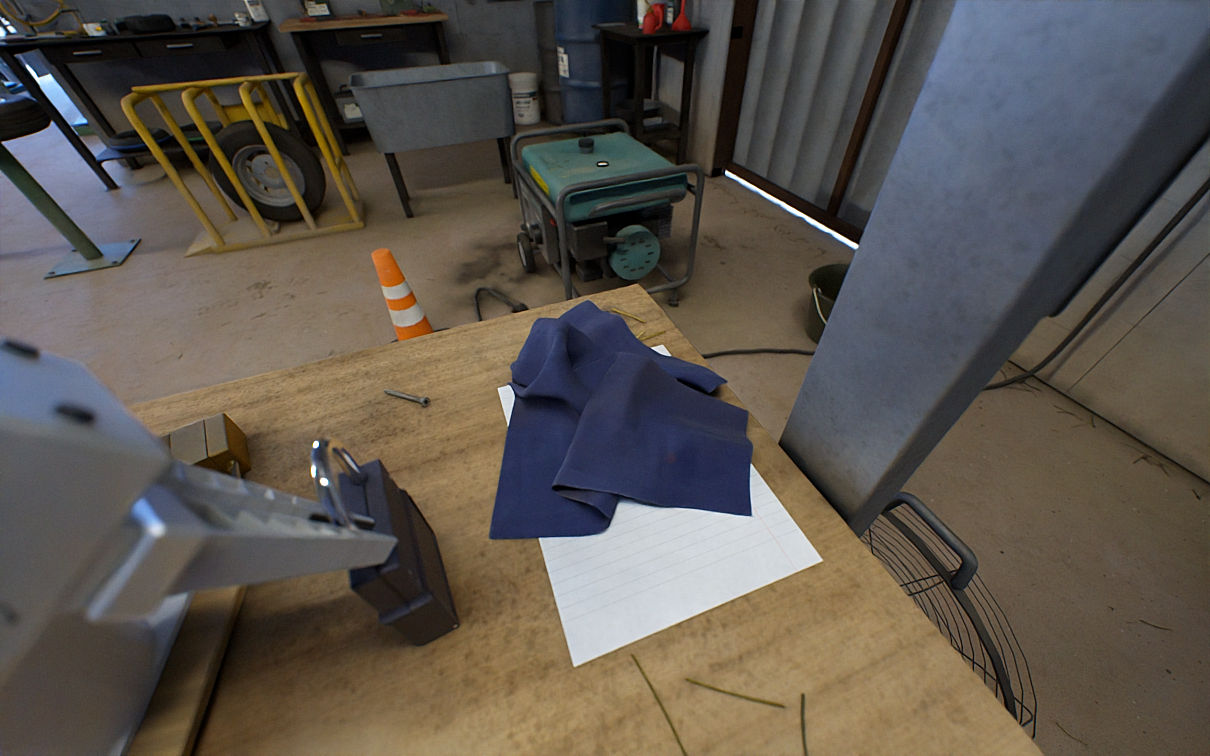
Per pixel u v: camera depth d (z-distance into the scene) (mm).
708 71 2778
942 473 1319
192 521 107
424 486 329
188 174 3463
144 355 1836
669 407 363
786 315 1909
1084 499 1245
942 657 241
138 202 3068
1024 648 988
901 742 216
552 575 278
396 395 394
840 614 258
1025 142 158
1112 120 137
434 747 219
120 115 3431
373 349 448
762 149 2770
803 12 2250
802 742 217
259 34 3194
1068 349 1474
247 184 2459
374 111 2313
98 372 1766
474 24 3855
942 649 243
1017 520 1206
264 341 1882
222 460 325
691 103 3038
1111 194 148
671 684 235
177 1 3170
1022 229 166
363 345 1842
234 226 2639
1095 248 170
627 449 331
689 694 232
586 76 3367
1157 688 928
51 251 2558
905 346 226
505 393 396
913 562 1132
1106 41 134
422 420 376
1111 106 137
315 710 232
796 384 1606
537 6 3623
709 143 2976
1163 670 951
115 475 89
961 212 184
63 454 82
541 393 352
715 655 244
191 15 3236
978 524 1201
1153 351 1289
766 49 2538
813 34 2215
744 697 229
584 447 330
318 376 420
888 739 217
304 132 3638
